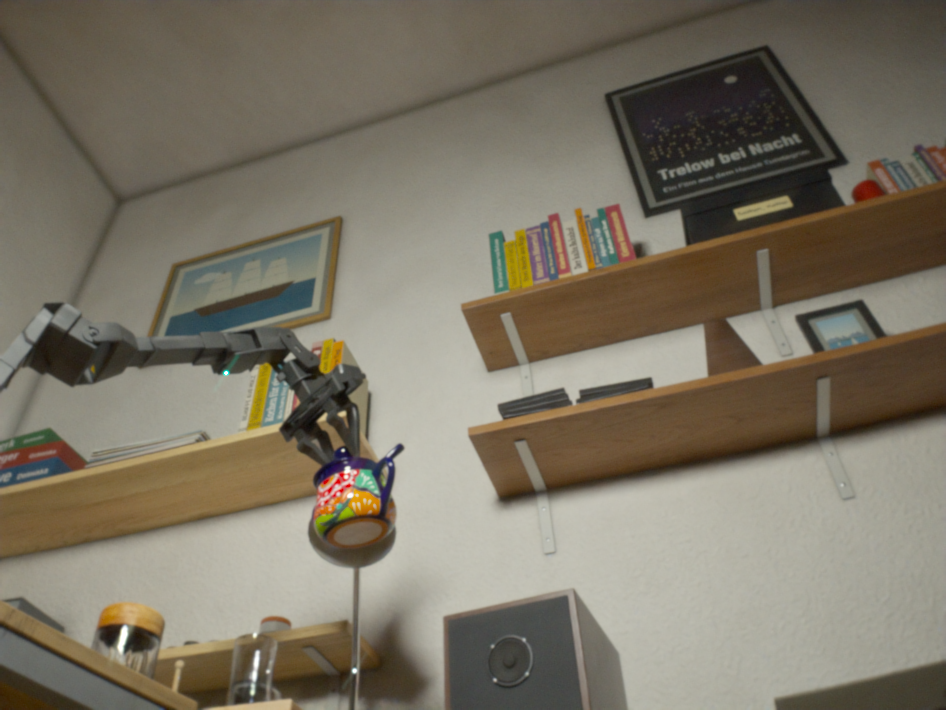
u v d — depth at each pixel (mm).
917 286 1633
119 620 968
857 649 1207
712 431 1472
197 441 1733
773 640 1267
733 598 1337
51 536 1923
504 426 1472
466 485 1678
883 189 1649
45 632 609
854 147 1981
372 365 2030
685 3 2628
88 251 2909
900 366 1351
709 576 1377
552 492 1597
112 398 2308
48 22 2675
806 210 1611
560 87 2650
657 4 2631
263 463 1716
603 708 984
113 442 2170
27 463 1871
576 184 2261
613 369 1758
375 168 2700
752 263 1642
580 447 1508
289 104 2886
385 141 2804
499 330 1778
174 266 2667
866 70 2173
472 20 2671
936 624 1183
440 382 1907
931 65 2094
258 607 1647
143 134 2975
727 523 1431
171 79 2822
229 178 3009
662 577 1405
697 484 1504
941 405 1424
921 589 1230
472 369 1901
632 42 2691
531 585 1477
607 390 1469
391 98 2867
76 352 980
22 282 2539
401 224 2420
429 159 2622
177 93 2859
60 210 2812
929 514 1308
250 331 1178
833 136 2035
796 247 1612
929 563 1253
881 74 2139
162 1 2630
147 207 3070
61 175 2865
